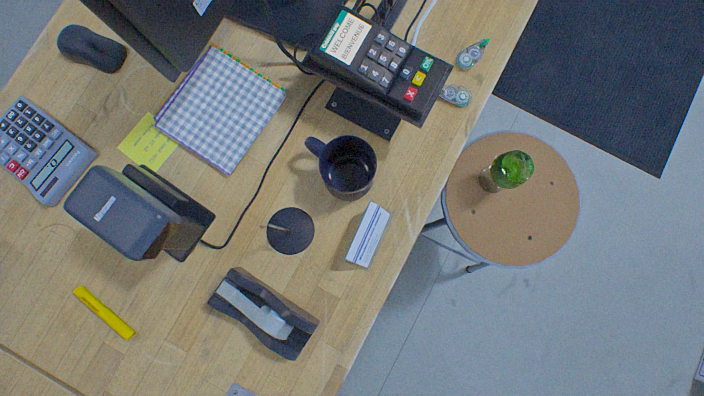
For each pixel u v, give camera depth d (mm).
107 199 469
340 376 607
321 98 670
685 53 1698
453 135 662
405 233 638
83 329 615
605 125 1650
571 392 1508
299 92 671
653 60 1693
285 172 652
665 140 1643
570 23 1715
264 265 630
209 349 612
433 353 1526
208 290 624
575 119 1653
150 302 621
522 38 1704
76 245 633
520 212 942
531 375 1516
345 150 637
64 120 662
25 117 648
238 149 641
